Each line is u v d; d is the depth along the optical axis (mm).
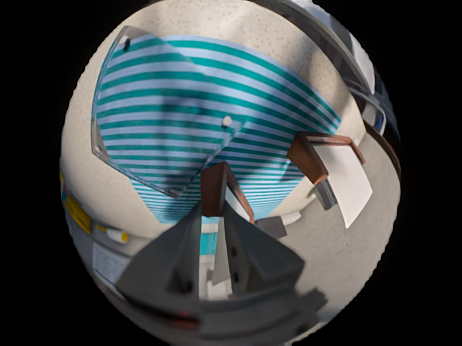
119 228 252
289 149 121
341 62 492
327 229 240
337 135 118
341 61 481
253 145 112
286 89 76
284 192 209
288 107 88
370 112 137
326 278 167
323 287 156
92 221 210
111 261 173
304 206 343
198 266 57
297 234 365
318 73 63
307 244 304
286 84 72
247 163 130
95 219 205
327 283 151
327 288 137
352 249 126
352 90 190
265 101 82
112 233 219
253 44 51
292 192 221
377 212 77
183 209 183
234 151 114
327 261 198
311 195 277
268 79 69
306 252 297
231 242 58
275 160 135
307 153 93
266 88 74
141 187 125
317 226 282
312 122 102
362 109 928
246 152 118
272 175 157
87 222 169
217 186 95
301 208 350
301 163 103
